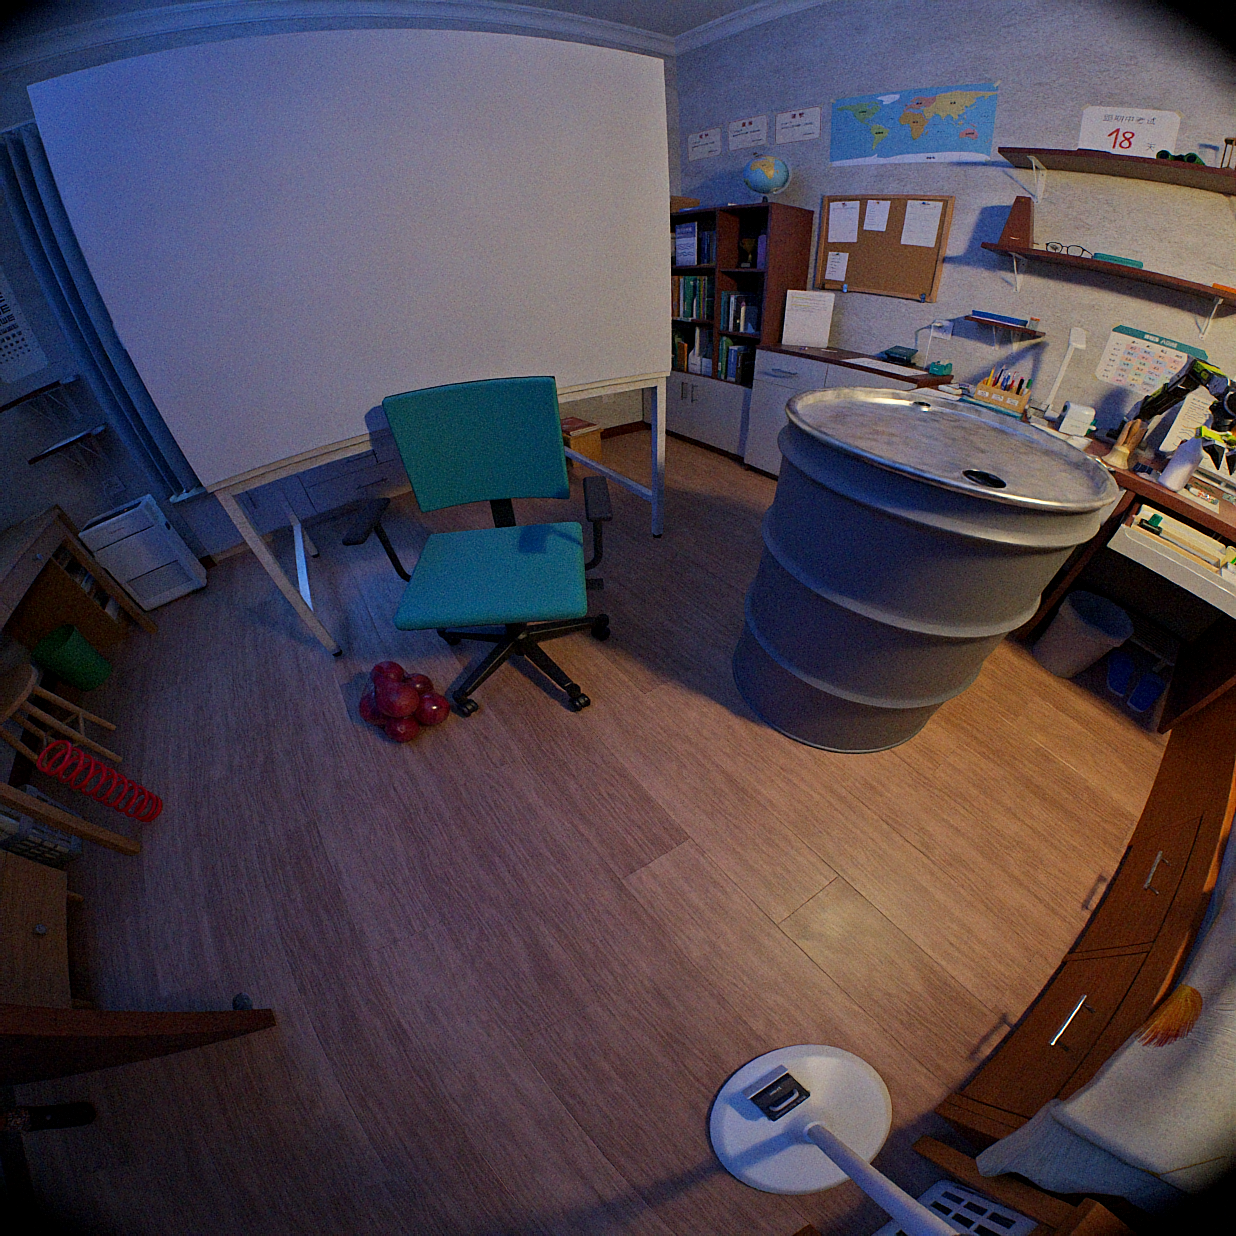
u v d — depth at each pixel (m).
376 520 1.010
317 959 0.745
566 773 1.123
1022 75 0.549
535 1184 0.399
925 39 0.634
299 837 0.982
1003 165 0.839
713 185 1.759
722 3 0.836
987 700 1.168
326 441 1.021
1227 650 0.824
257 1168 0.353
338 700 1.338
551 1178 0.410
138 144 0.375
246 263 0.656
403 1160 0.421
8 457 1.159
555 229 0.907
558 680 1.252
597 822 1.015
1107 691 1.117
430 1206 0.348
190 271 0.607
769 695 1.135
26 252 0.716
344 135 0.553
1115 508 0.898
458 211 0.782
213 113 0.402
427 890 0.890
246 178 0.531
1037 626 1.378
